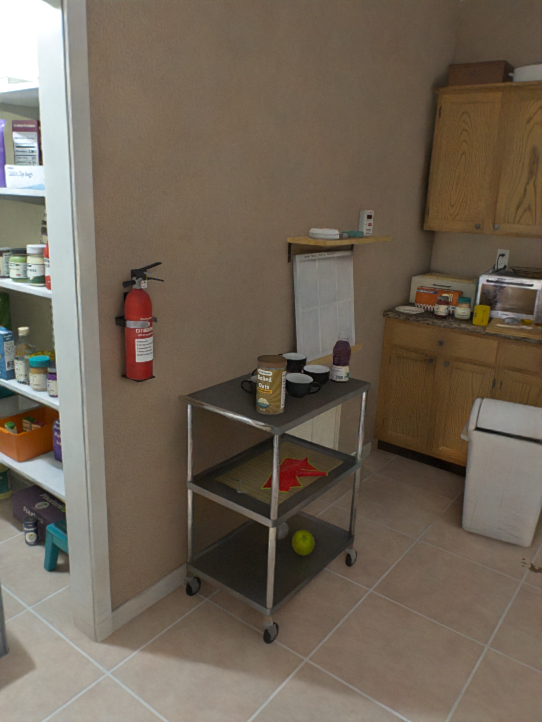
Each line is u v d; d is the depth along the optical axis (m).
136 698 1.805
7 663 1.912
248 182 2.173
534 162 2.988
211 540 2.450
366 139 2.798
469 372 3.114
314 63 2.347
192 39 1.821
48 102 1.570
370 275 3.121
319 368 2.216
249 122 2.110
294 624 2.144
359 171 2.806
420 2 2.951
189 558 2.201
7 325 2.488
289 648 2.031
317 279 2.637
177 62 1.792
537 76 2.935
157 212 1.852
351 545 2.441
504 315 3.155
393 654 2.021
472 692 1.876
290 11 2.165
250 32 2.020
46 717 1.724
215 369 2.242
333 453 2.425
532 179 3.010
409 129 3.139
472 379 3.111
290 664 1.960
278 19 2.121
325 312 2.723
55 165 1.607
